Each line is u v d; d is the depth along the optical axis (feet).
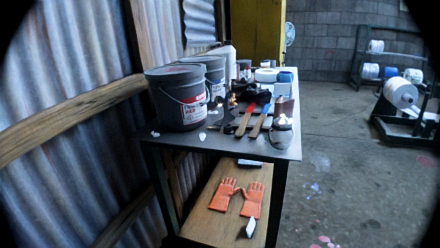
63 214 1.939
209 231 3.371
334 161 5.881
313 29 12.571
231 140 2.151
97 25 2.116
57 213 1.891
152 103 2.940
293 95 3.351
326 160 5.948
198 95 2.293
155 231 3.639
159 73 2.191
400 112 8.710
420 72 10.340
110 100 2.207
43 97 1.639
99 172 2.359
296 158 1.793
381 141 6.644
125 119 2.713
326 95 11.237
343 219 4.082
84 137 2.113
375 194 4.578
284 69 5.319
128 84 2.438
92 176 2.286
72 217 2.028
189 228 3.446
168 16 3.338
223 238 3.238
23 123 1.373
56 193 1.844
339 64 13.042
